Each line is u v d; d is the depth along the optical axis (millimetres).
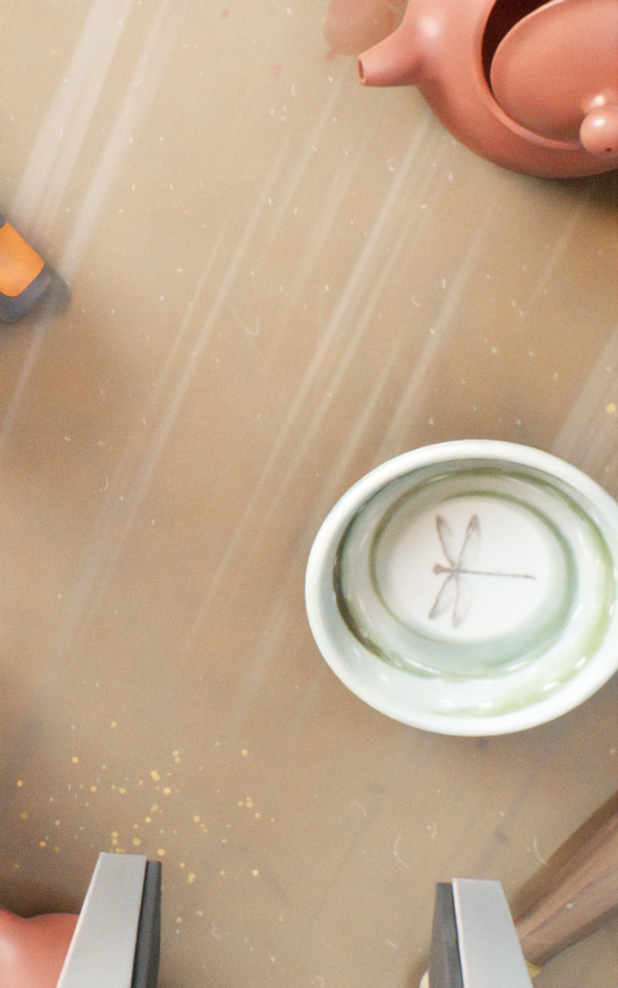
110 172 544
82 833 636
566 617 567
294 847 626
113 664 608
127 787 626
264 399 565
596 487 536
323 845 624
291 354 558
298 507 577
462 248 538
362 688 572
